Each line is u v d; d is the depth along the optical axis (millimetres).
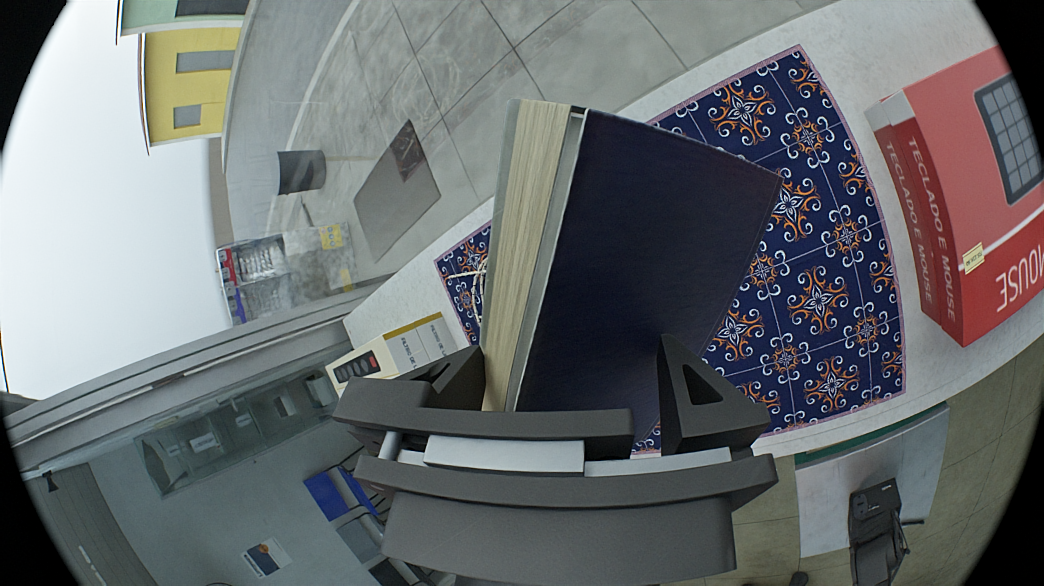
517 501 59
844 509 280
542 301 81
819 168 156
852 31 97
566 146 64
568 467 66
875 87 104
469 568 51
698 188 85
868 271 146
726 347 231
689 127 208
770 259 196
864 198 137
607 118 61
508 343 106
